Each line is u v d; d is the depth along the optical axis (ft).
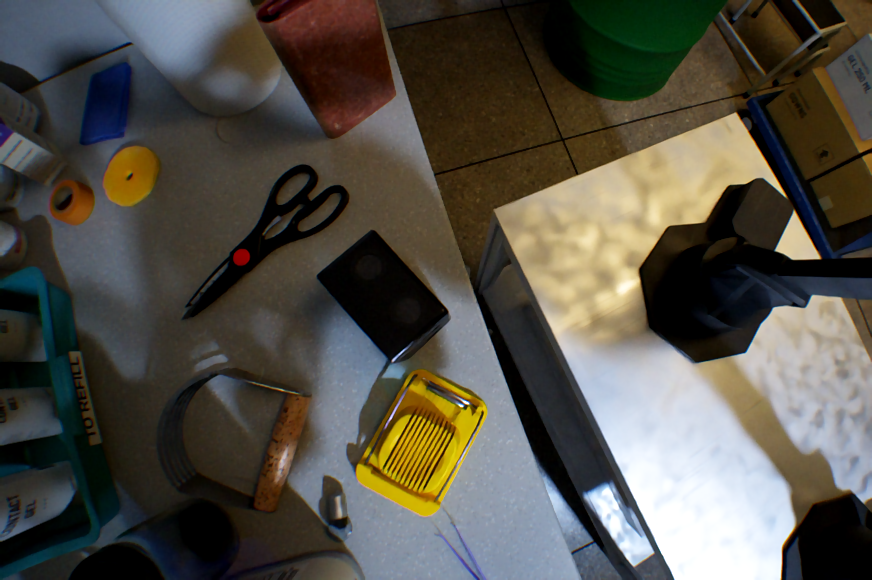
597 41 4.483
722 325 1.677
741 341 1.893
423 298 1.100
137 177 1.308
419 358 1.362
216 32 1.122
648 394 1.780
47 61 1.318
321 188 1.456
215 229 1.349
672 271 1.910
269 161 1.447
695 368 1.849
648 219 2.011
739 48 6.055
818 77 4.264
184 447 1.126
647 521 1.629
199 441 1.161
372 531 1.189
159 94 1.434
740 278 1.562
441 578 1.183
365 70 1.334
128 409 1.135
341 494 1.174
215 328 1.265
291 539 1.135
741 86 5.835
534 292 1.817
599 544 3.876
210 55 1.164
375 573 1.153
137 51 1.461
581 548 3.840
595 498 3.553
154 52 1.058
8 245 1.080
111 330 1.187
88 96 1.337
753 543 1.668
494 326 4.305
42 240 1.199
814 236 4.827
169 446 1.058
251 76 1.365
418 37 5.094
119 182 1.290
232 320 1.283
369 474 1.189
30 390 0.944
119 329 1.195
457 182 4.660
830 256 4.678
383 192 1.493
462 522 1.244
